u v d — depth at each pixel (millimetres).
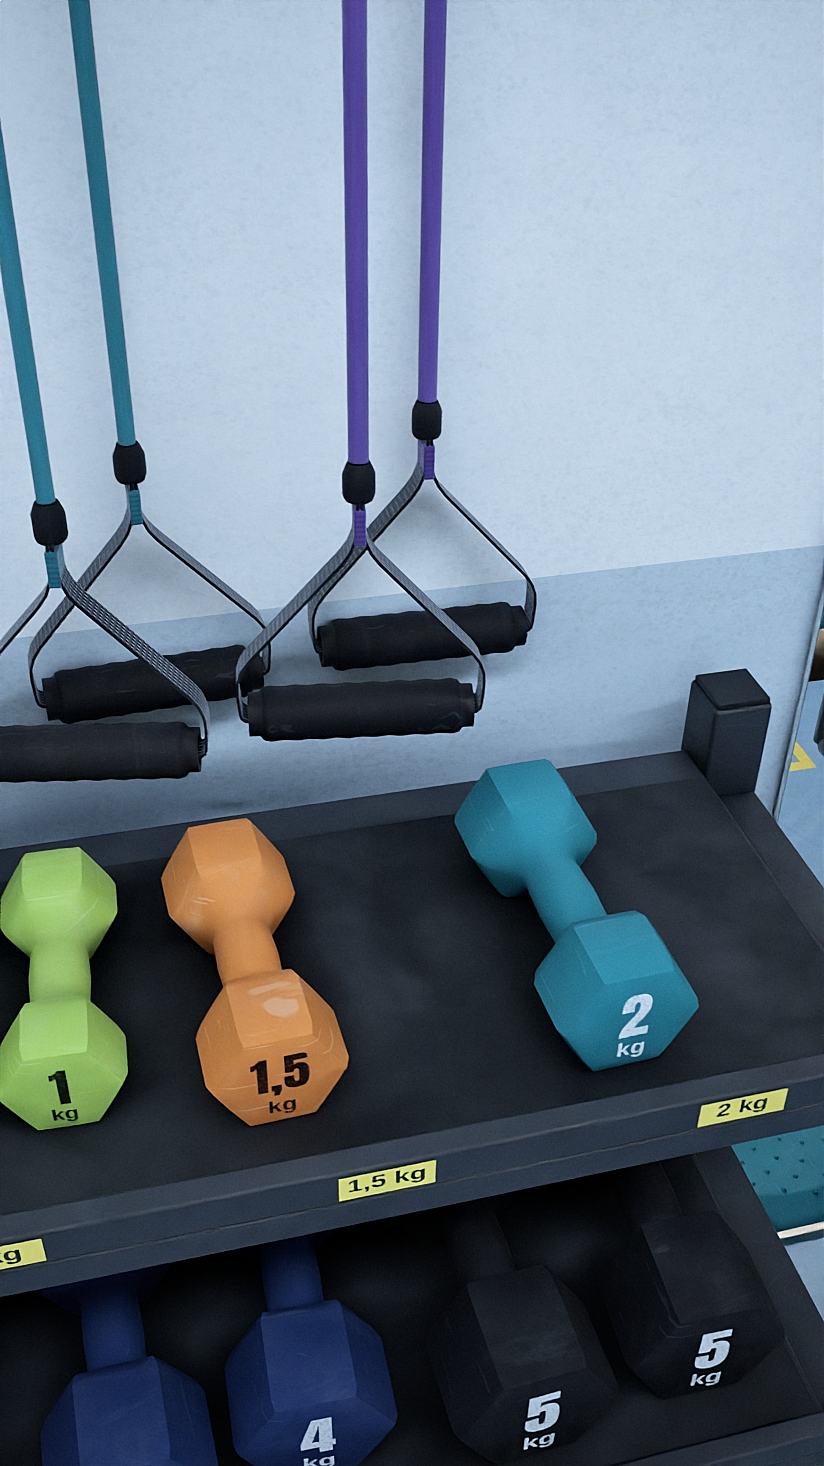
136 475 720
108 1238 601
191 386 732
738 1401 841
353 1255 921
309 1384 762
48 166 652
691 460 835
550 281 747
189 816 896
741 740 881
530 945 758
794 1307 918
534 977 738
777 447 844
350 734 766
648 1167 907
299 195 689
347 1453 790
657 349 786
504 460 803
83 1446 733
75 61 608
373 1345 812
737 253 764
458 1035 705
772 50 704
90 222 672
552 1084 680
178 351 719
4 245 589
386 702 761
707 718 876
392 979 736
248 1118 649
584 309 761
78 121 644
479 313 748
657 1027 675
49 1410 831
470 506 815
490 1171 641
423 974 739
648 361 789
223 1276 907
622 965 656
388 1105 668
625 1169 909
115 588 789
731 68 704
